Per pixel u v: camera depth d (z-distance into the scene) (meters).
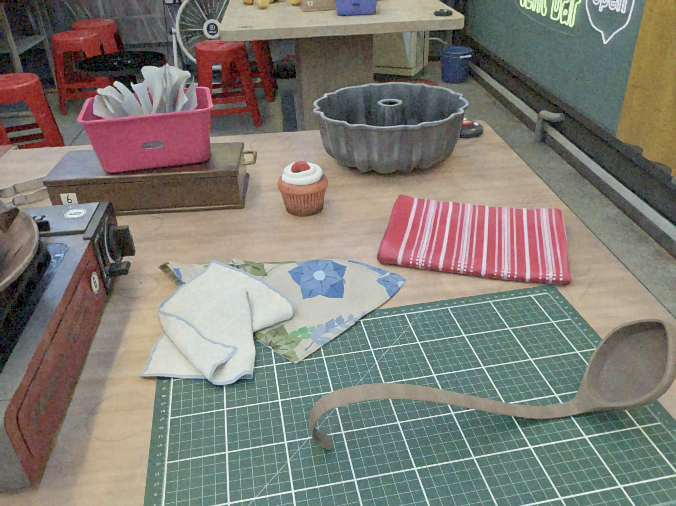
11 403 0.437
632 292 0.678
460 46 4.205
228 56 3.275
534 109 3.294
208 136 0.861
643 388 0.495
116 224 0.740
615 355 0.530
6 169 1.058
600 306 0.657
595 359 0.534
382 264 0.746
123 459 0.498
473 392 0.547
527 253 0.737
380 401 0.542
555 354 0.588
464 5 4.404
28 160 1.092
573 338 0.608
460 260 0.719
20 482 0.456
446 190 0.925
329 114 1.058
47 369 0.502
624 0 2.347
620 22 2.398
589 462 0.477
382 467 0.479
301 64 2.623
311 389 0.558
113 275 0.677
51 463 0.496
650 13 2.167
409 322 0.640
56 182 0.852
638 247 2.203
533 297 0.671
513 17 3.492
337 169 1.009
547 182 2.714
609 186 2.546
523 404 0.533
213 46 3.314
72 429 0.528
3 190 0.946
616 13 2.421
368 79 2.687
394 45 4.065
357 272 0.703
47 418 0.493
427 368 0.577
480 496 0.453
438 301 0.671
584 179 2.729
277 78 4.428
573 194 2.600
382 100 1.012
